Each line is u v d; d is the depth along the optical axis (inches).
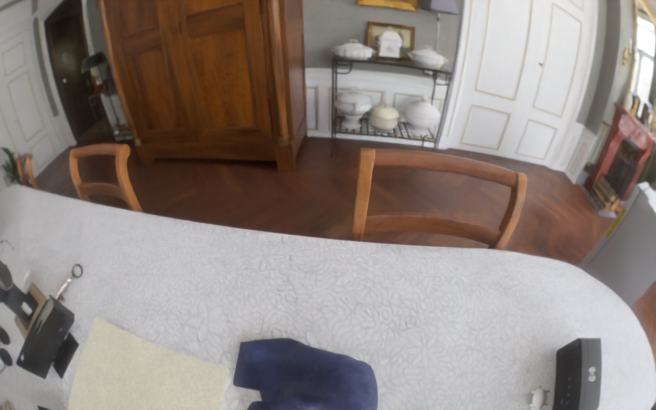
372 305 14.19
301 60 69.78
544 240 49.93
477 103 71.97
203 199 66.09
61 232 18.02
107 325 11.68
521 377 8.72
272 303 14.46
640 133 34.35
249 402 9.74
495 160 80.76
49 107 87.43
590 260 28.45
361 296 14.69
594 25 29.80
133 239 18.00
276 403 9.18
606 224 49.90
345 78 75.58
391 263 16.43
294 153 72.39
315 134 91.33
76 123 117.39
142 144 75.65
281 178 72.48
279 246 17.83
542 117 66.69
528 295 12.98
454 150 85.13
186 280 15.43
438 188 67.95
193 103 62.78
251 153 72.12
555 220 55.10
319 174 73.58
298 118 74.91
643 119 28.66
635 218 16.17
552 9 37.66
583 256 42.78
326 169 75.47
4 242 15.04
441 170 16.85
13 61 42.01
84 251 16.50
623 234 19.37
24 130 70.11
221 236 18.54
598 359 5.20
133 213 20.61
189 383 10.00
